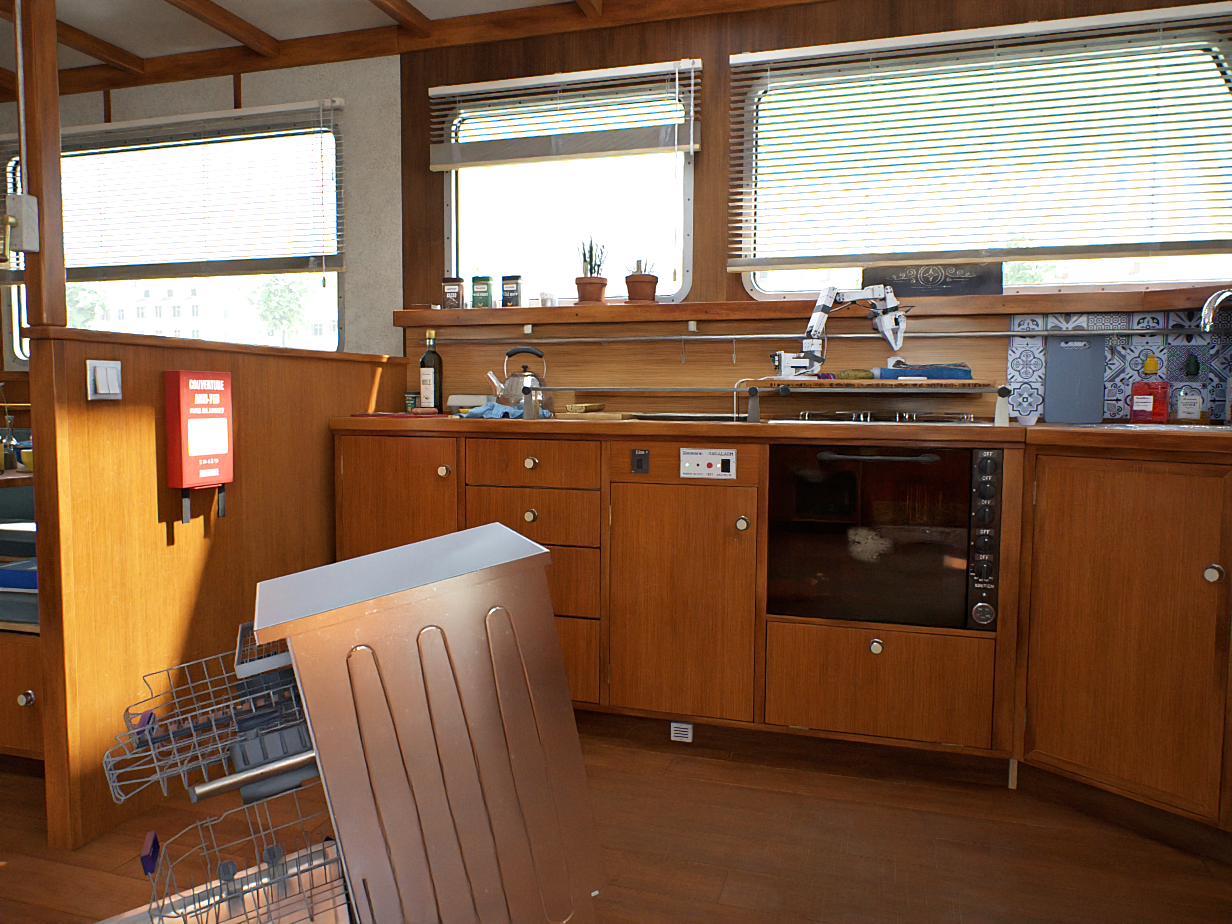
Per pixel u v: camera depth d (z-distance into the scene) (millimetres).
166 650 2130
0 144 3735
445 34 3084
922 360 2638
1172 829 1956
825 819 2061
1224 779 1828
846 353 2701
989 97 2570
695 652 2408
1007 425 2151
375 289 3254
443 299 3045
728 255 2866
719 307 2736
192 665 2212
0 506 3709
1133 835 1994
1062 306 2455
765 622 2346
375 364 2958
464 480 2579
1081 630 2047
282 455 2518
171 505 2133
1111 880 1806
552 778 1442
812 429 2252
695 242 2895
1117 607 1982
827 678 2307
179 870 1822
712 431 2328
